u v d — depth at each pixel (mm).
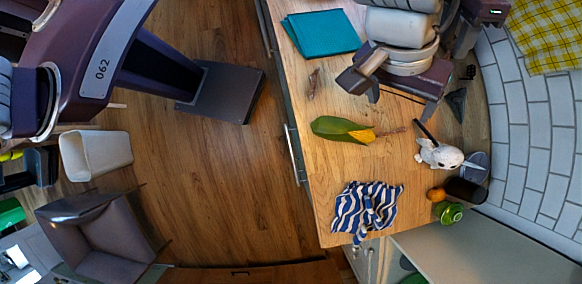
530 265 202
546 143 268
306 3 403
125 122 1316
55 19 129
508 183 414
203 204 1441
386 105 455
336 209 482
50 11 116
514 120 367
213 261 1544
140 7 184
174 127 1338
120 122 1314
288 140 590
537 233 272
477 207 561
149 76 603
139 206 1438
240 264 1552
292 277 1194
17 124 120
